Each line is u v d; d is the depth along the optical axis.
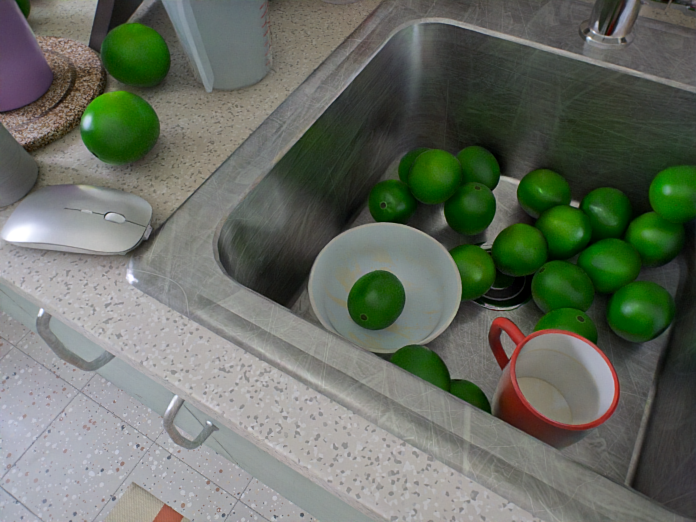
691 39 0.503
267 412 0.307
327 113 0.469
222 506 1.113
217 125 0.455
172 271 0.364
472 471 0.281
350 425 0.301
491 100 0.574
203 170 0.424
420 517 0.272
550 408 0.467
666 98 0.478
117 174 0.424
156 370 0.324
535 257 0.509
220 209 0.396
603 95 0.506
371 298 0.465
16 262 0.376
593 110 0.522
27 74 0.445
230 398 0.312
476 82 0.568
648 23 0.518
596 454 0.449
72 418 1.233
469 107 0.595
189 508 1.112
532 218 0.600
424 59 0.572
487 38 0.527
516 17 0.533
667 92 0.474
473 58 0.550
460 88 0.583
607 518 0.267
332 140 0.497
